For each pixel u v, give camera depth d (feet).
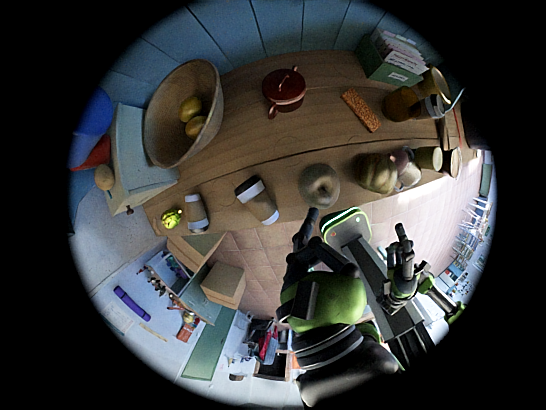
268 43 0.420
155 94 0.396
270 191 0.910
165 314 2.287
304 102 0.695
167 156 0.630
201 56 0.360
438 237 3.719
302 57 0.556
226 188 0.937
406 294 0.309
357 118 0.681
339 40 0.361
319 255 0.362
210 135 0.602
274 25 0.260
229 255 4.993
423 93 0.394
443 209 3.177
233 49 0.406
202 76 0.470
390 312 0.429
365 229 3.100
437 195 3.076
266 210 0.775
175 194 1.024
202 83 0.537
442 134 0.449
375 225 3.912
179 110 0.573
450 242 3.686
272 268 4.957
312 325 0.179
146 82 0.278
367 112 0.615
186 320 2.769
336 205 0.894
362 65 0.489
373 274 1.892
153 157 0.545
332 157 0.795
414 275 0.332
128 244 0.794
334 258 0.313
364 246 2.760
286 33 0.337
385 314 0.972
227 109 0.747
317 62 0.561
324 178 0.626
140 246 0.990
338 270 0.281
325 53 0.513
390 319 0.825
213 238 3.724
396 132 0.651
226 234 4.619
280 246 4.521
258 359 3.249
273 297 5.849
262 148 0.823
